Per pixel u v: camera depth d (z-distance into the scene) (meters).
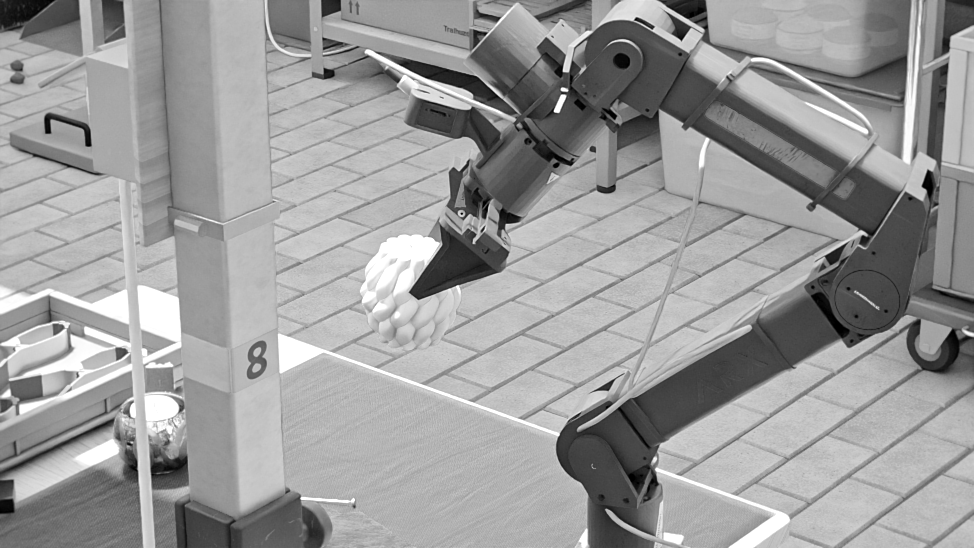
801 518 3.466
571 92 1.788
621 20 1.755
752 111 1.758
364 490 2.078
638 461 1.890
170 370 2.170
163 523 2.026
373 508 2.048
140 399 1.399
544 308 4.154
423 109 1.810
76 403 2.145
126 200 1.350
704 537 1.999
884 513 3.488
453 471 2.110
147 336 2.271
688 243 4.427
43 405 2.122
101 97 1.287
